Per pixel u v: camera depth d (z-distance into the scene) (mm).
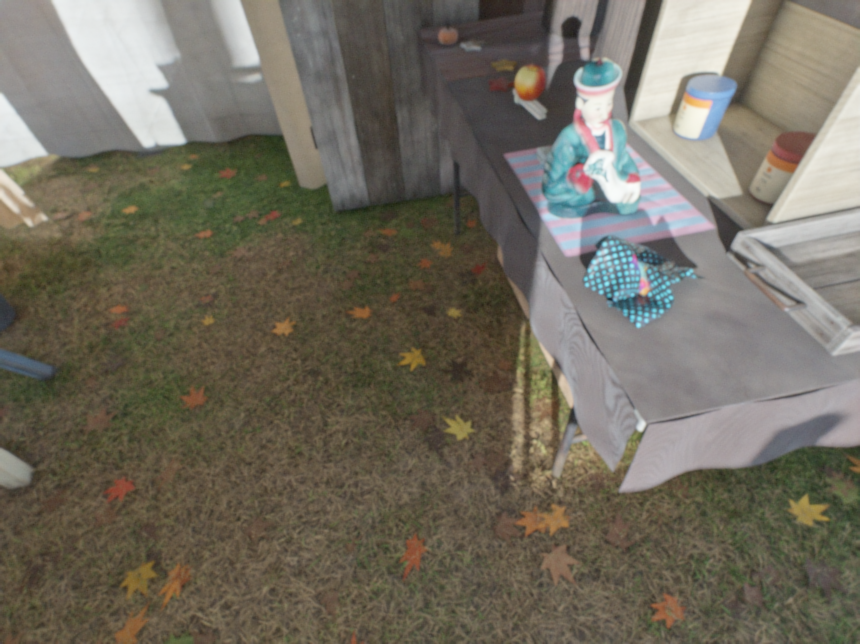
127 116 2491
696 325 755
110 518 1301
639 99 1139
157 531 1265
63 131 2496
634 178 903
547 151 1093
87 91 2389
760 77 1134
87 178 2482
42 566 1231
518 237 1002
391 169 2120
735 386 677
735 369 697
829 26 969
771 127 1111
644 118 1178
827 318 700
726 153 1053
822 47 988
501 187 1064
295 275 1932
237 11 2282
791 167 864
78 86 2372
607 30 1298
